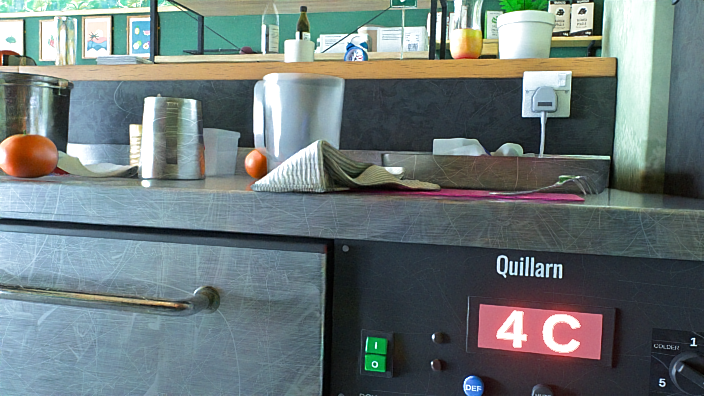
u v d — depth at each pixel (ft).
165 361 1.884
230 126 4.292
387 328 1.749
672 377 1.537
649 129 2.906
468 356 1.694
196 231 1.955
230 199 1.801
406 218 1.669
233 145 4.293
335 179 1.908
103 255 1.921
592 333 1.599
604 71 3.669
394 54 7.834
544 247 1.578
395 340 1.745
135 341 1.907
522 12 3.900
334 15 16.404
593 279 1.600
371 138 4.038
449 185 2.577
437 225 1.649
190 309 1.708
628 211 1.526
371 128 4.035
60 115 3.993
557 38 14.215
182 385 1.873
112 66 4.528
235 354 1.822
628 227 1.527
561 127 3.732
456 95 3.883
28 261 1.995
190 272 1.846
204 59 8.517
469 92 3.862
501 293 1.662
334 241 1.784
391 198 1.681
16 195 1.995
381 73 4.016
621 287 1.584
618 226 1.533
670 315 1.558
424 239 1.657
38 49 18.851
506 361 1.668
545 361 1.642
